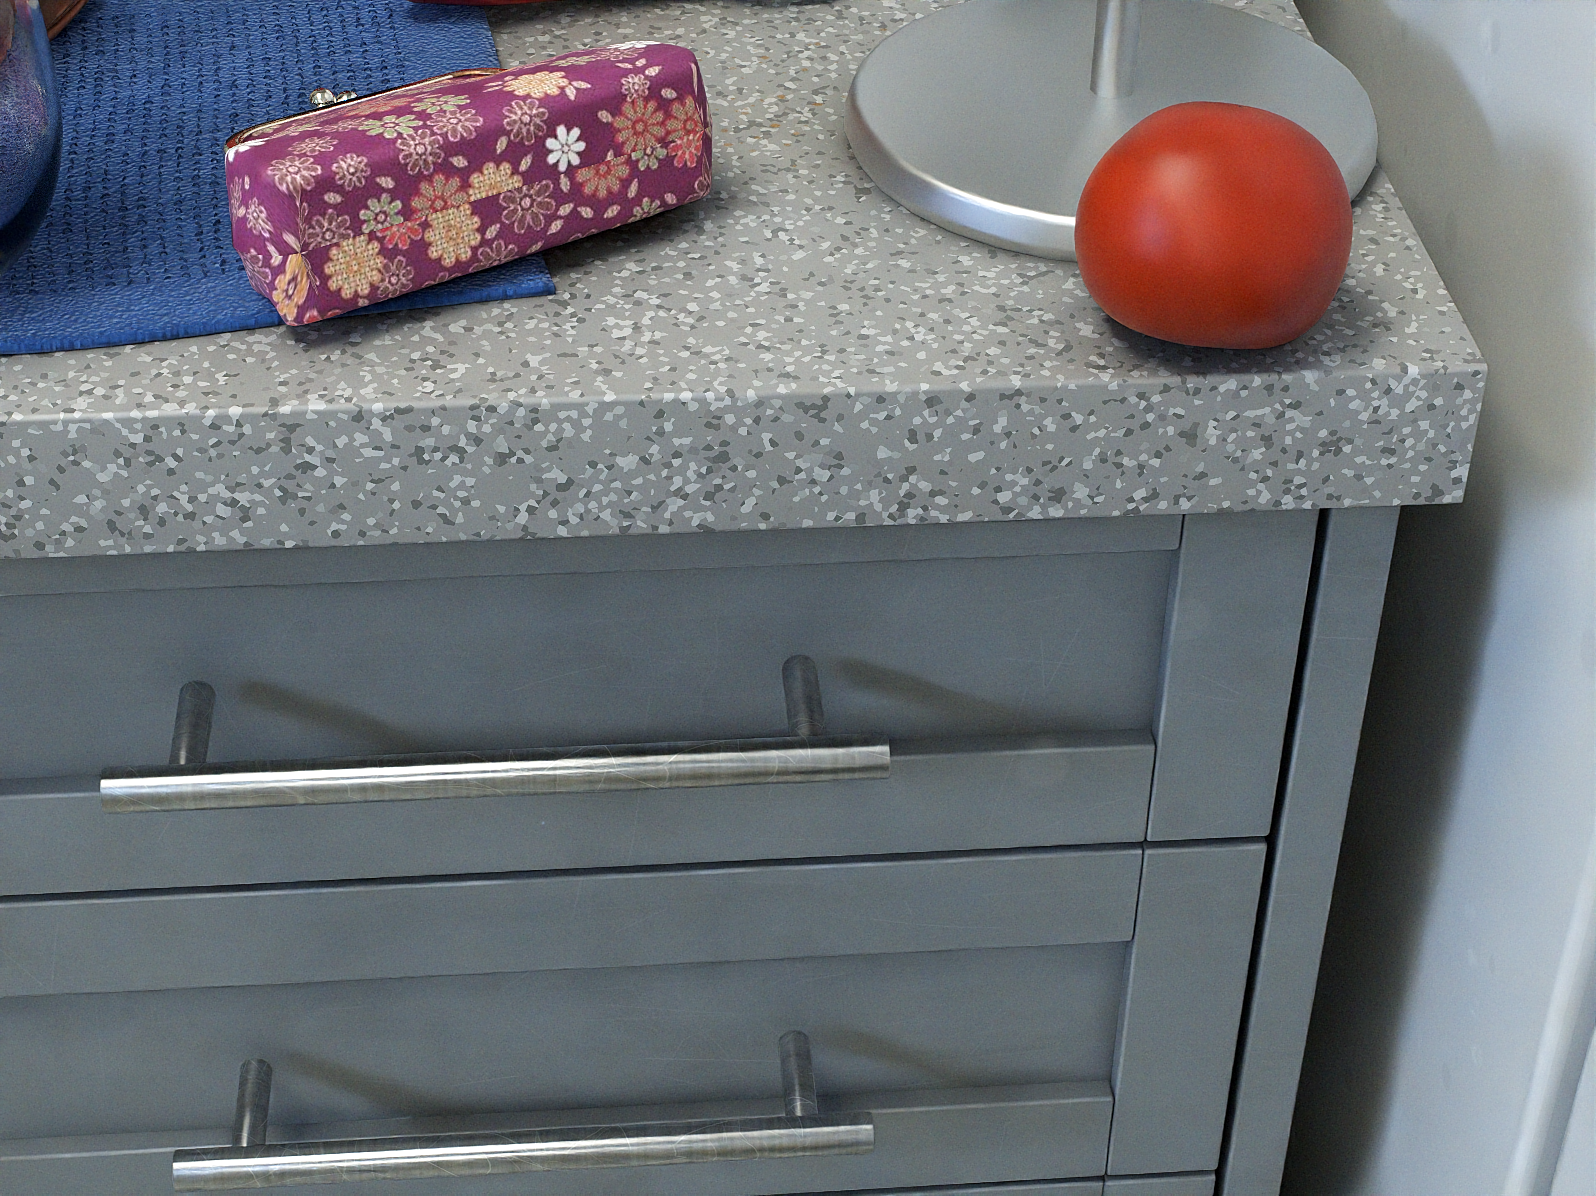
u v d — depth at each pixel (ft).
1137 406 2.103
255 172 2.042
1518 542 2.445
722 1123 2.567
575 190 2.172
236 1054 2.663
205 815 2.443
